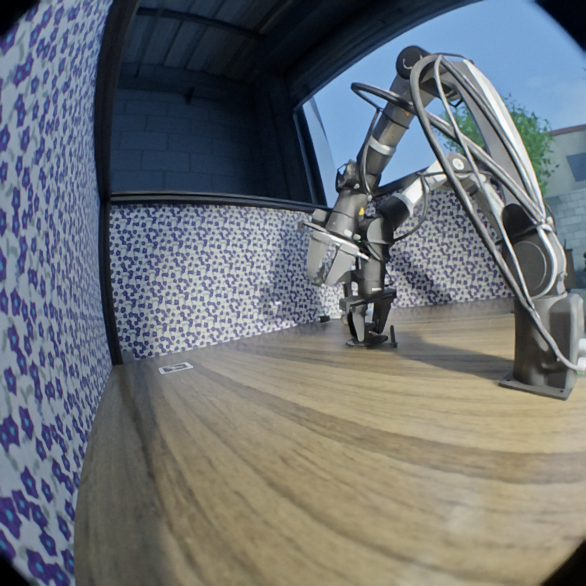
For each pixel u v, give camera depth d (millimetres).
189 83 1651
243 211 1020
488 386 191
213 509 113
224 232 959
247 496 127
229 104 1914
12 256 92
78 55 97
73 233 289
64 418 142
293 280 1145
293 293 1137
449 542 54
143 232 764
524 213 136
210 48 1419
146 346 739
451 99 217
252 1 943
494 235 702
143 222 764
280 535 90
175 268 829
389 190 1022
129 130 1348
